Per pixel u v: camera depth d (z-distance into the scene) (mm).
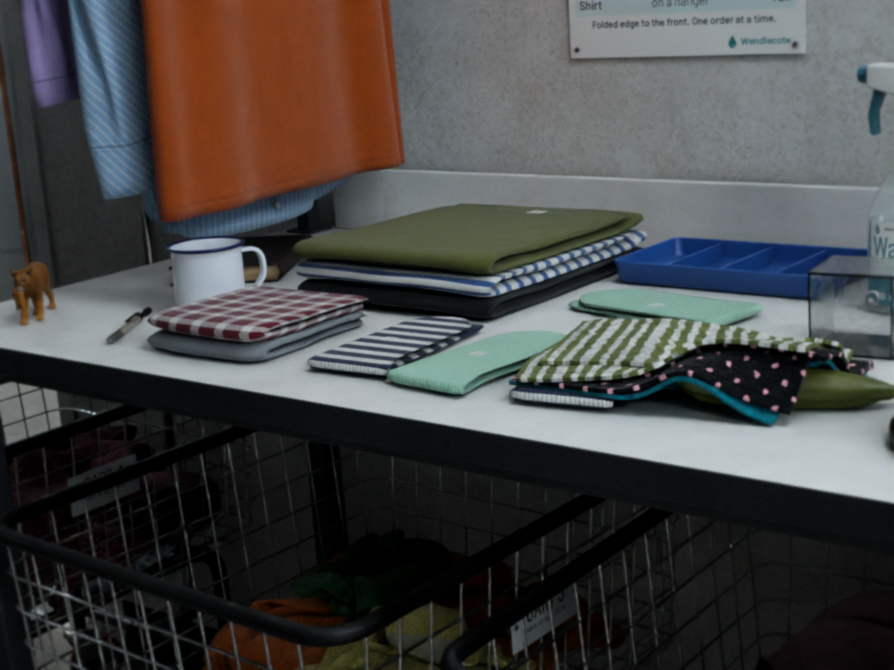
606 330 1303
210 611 1351
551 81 1878
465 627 1614
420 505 2198
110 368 1431
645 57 1785
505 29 1903
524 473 1133
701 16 1721
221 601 1349
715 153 1755
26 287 1619
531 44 1884
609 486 1085
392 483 2074
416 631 1616
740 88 1716
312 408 1265
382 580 1815
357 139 1860
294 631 1283
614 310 1489
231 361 1419
